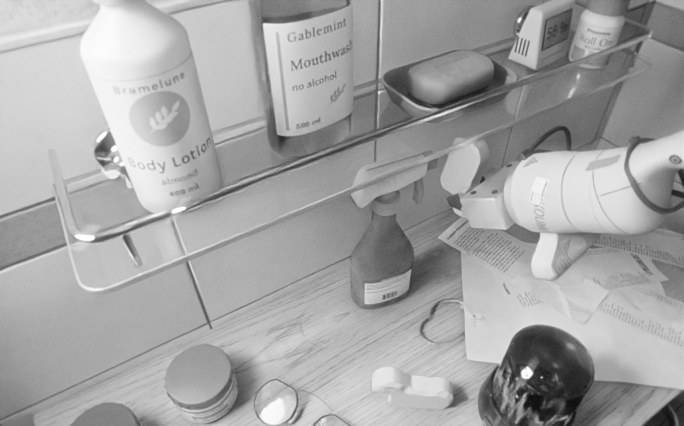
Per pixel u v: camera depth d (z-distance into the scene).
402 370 0.588
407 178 0.529
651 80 0.791
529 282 0.673
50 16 0.347
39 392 0.542
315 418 0.547
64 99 0.376
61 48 0.354
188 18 0.390
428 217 0.756
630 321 0.624
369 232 0.584
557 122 0.796
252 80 0.454
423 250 0.730
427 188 0.709
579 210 0.387
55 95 0.371
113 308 0.528
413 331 0.628
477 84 0.455
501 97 0.464
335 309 0.655
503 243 0.729
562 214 0.404
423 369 0.589
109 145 0.407
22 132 0.374
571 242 0.453
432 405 0.545
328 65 0.367
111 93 0.294
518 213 0.441
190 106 0.319
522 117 0.459
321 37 0.349
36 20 0.344
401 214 0.712
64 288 0.479
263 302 0.662
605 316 0.629
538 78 0.446
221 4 0.397
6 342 0.479
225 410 0.544
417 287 0.680
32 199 0.409
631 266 0.691
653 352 0.592
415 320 0.640
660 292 0.658
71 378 0.556
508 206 0.453
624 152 0.363
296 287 0.682
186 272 0.554
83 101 0.384
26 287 0.455
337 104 0.396
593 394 0.560
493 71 0.462
